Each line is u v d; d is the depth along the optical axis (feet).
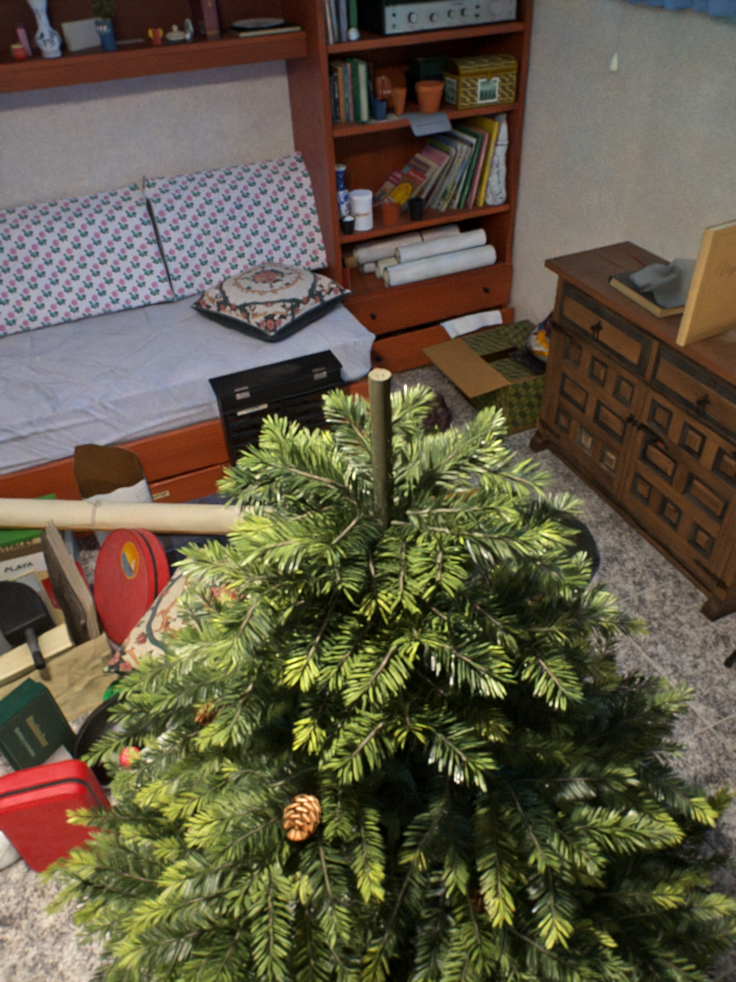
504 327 10.507
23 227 8.765
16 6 7.928
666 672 6.877
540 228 10.138
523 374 9.519
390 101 9.567
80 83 7.812
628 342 7.335
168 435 8.352
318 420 8.538
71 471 8.115
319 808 2.060
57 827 5.286
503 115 9.823
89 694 6.659
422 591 1.704
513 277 11.135
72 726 6.677
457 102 9.265
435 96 9.082
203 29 8.171
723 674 6.834
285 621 2.082
